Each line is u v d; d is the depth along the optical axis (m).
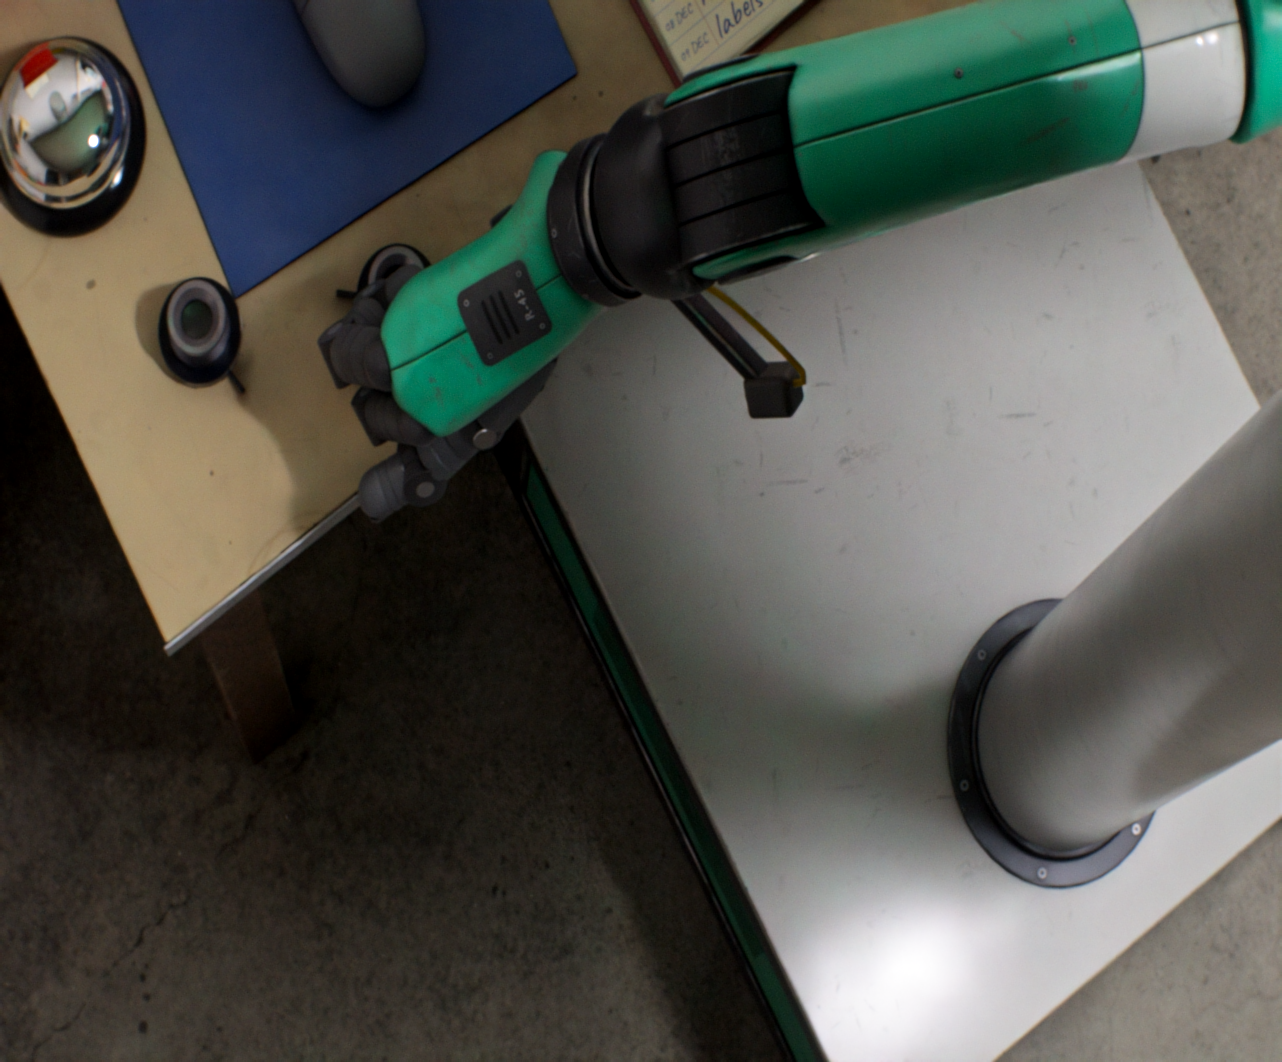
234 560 1.777
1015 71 1.524
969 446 2.273
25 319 1.786
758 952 2.342
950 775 2.241
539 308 1.598
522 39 1.821
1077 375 2.284
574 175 1.567
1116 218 2.300
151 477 1.780
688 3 1.823
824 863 2.230
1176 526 1.641
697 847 2.410
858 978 2.221
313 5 1.786
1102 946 2.235
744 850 2.227
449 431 1.640
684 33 1.821
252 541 1.779
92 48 1.775
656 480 2.255
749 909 2.253
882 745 2.242
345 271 1.801
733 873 2.250
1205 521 1.569
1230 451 1.554
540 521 2.441
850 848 2.232
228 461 1.784
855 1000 2.219
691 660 2.241
